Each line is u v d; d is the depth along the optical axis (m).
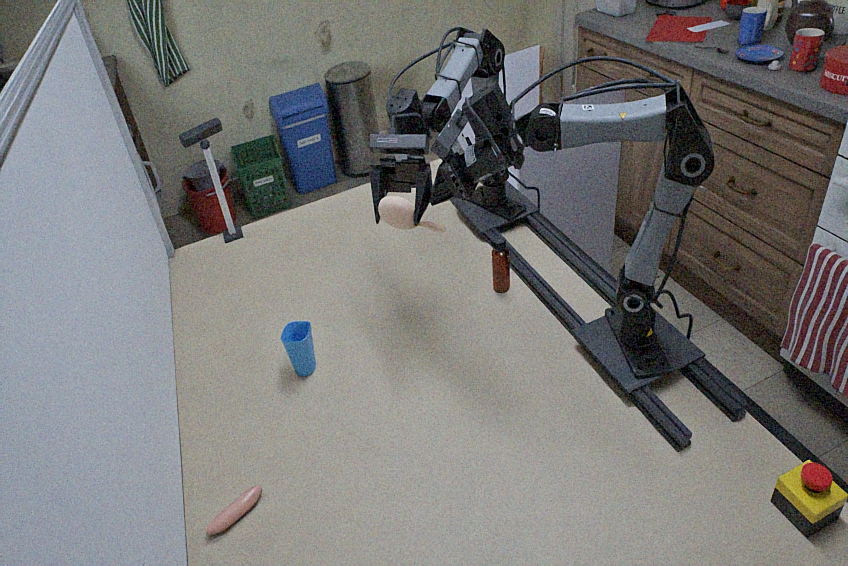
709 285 2.429
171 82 3.418
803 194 1.844
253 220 3.590
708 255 2.301
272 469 1.132
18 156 0.768
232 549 1.015
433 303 1.445
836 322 1.744
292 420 1.220
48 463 0.599
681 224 1.009
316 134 3.601
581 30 2.656
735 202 2.109
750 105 1.940
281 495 1.085
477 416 1.160
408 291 1.495
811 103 1.713
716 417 1.081
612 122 0.953
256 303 1.547
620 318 1.243
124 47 3.265
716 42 2.131
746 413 1.078
